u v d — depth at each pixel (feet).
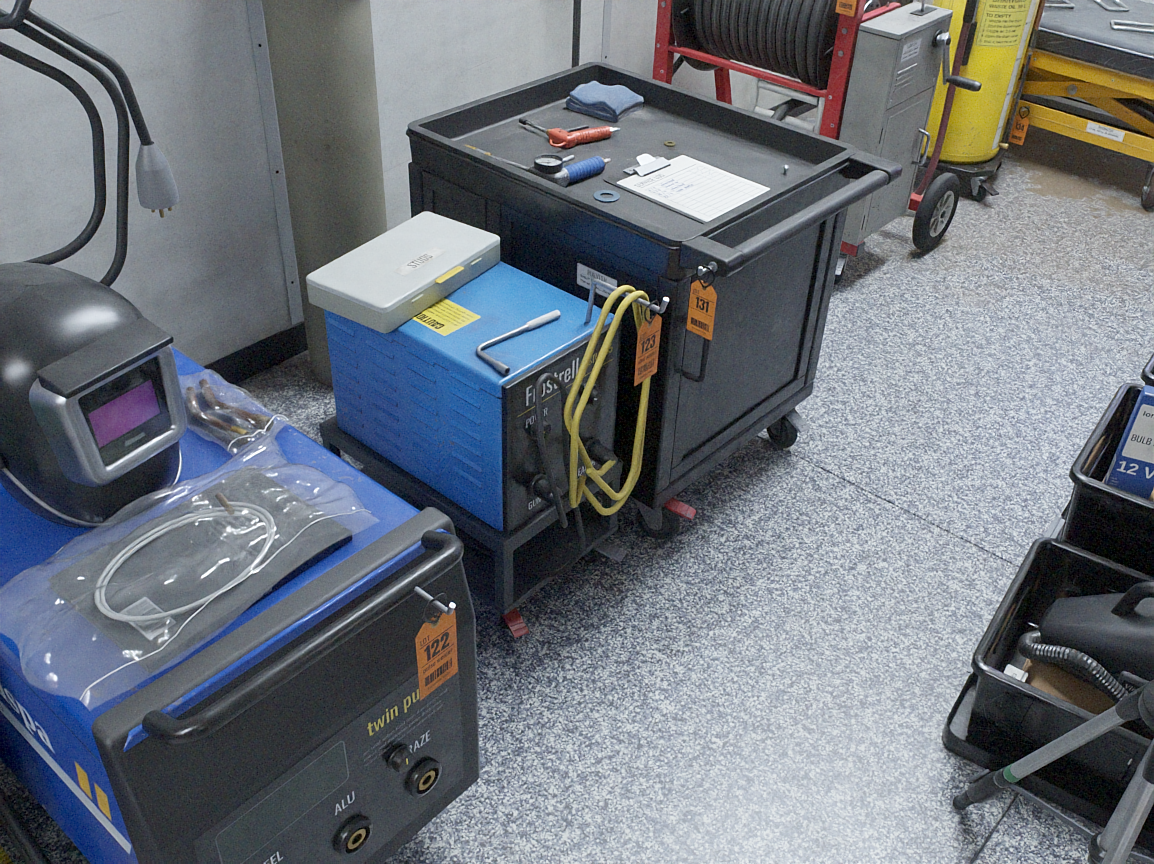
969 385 9.744
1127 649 6.287
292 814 4.639
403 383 6.657
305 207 8.378
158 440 4.656
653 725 6.684
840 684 6.989
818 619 7.431
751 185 7.434
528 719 6.687
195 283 8.652
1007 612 6.553
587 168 7.393
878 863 6.001
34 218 7.457
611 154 7.800
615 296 6.204
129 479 4.657
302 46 7.617
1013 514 8.368
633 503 8.316
